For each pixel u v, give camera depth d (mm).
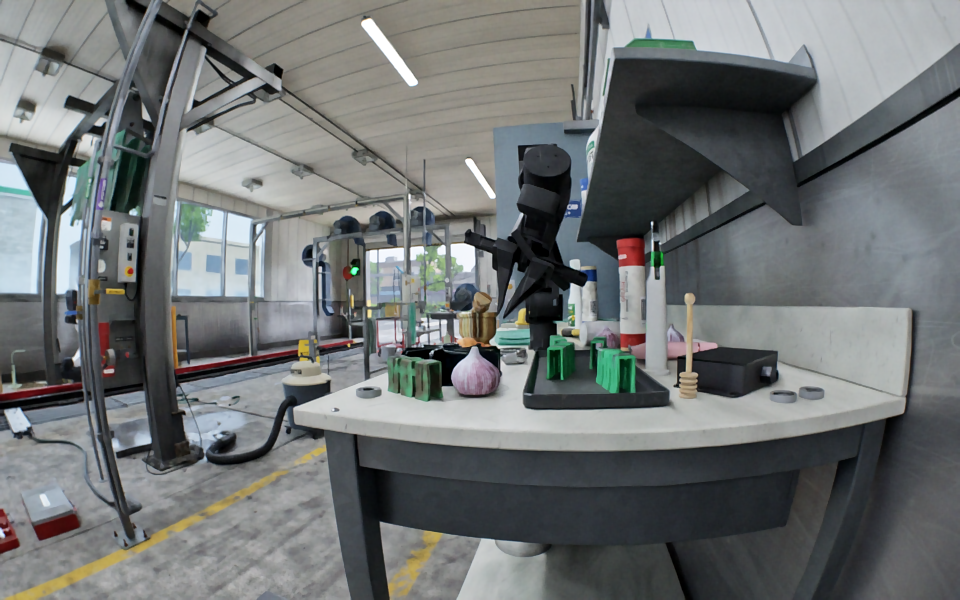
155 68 1613
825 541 227
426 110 4569
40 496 799
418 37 3043
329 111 4354
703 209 814
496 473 311
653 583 747
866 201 252
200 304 6573
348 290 10129
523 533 347
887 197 214
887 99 173
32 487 914
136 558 865
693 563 713
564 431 283
